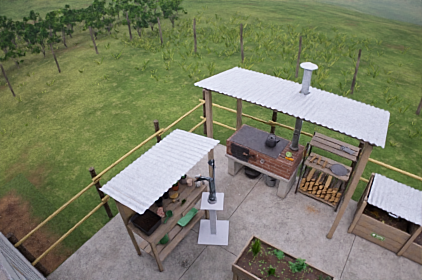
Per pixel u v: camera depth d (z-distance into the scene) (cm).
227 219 487.8
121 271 415.6
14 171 605.3
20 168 612.8
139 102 826.7
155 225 367.6
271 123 538.1
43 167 612.2
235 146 509.1
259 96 388.5
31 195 544.1
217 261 426.2
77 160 626.5
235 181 557.7
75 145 671.8
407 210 373.8
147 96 853.5
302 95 405.2
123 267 421.0
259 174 556.9
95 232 472.8
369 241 433.7
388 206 382.3
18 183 573.2
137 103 822.7
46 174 593.2
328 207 495.7
